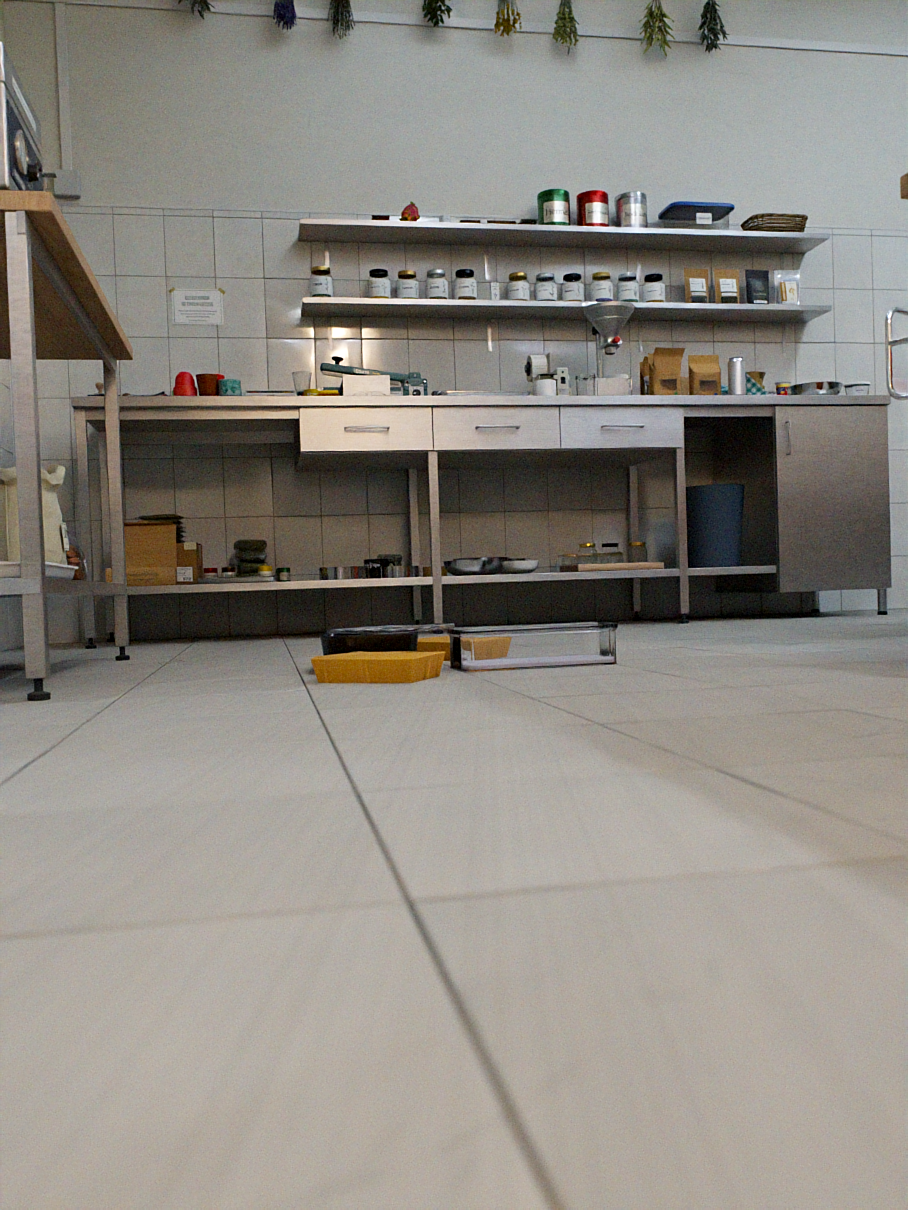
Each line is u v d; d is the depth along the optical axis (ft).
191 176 14.432
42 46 14.052
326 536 14.865
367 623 14.993
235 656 9.881
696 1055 1.277
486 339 15.221
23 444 6.079
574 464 15.015
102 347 8.982
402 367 15.009
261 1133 1.128
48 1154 1.100
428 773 3.283
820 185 16.107
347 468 14.543
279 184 14.647
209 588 12.661
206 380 12.561
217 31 14.455
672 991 1.478
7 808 2.954
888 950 1.609
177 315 14.428
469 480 15.218
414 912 1.899
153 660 9.695
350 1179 1.033
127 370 14.333
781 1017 1.378
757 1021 1.368
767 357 16.008
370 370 13.712
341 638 7.295
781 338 16.044
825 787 2.856
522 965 1.600
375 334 14.930
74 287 7.561
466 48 15.080
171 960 1.678
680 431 13.618
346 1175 1.040
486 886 2.024
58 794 3.141
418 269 15.021
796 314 15.583
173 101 14.369
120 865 2.279
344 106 14.786
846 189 16.186
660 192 15.648
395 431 12.952
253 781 3.247
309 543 14.824
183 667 8.593
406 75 14.934
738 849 2.234
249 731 4.434
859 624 11.871
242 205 14.563
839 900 1.865
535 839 2.384
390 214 14.927
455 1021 1.402
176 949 1.730
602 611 15.619
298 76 14.663
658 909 1.849
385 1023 1.403
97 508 14.300
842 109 16.147
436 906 1.911
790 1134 1.089
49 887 2.124
